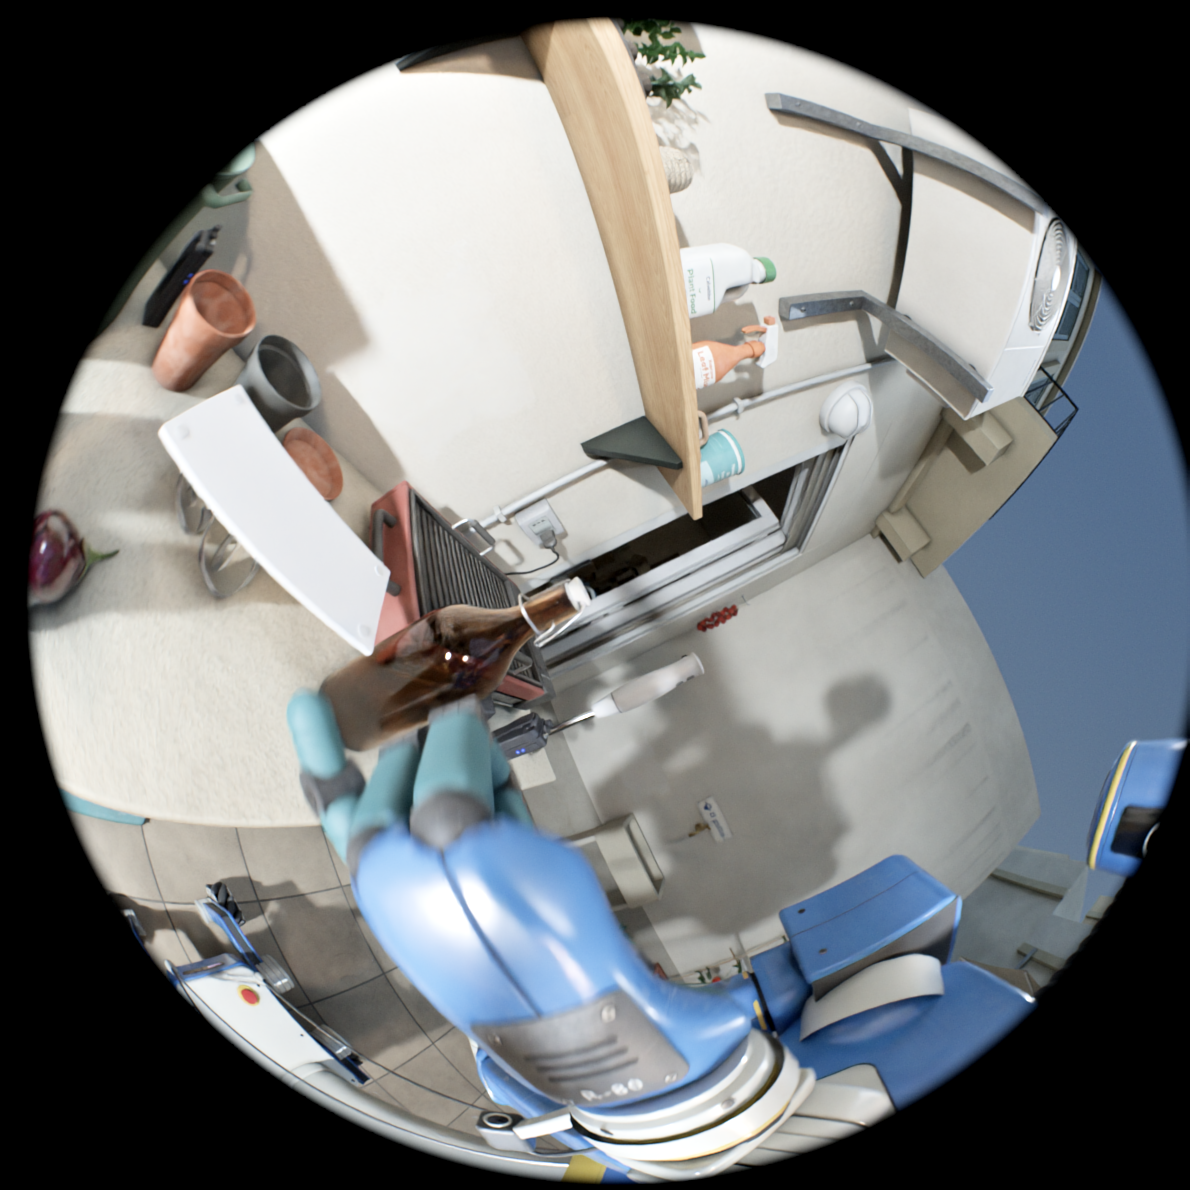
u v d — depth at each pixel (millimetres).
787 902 1534
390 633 376
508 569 984
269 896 407
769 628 2180
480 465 652
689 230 359
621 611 2001
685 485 705
